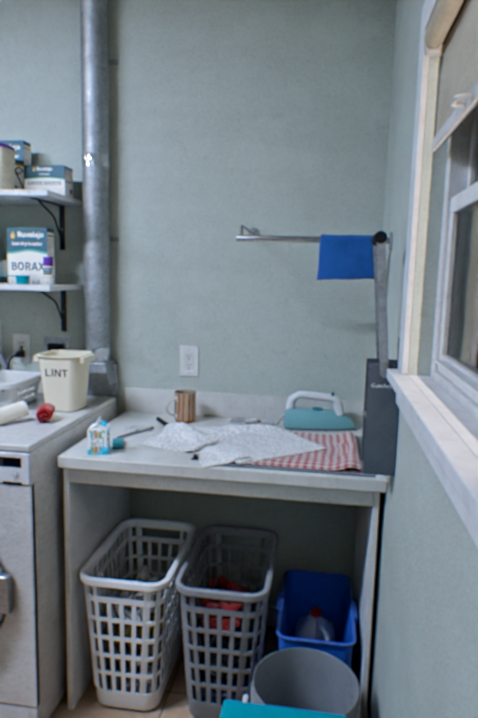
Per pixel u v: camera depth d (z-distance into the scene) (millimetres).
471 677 720
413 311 1349
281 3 2115
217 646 1858
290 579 2225
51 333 2427
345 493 1712
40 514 1773
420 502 1127
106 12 2150
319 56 2122
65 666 2008
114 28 2214
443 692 864
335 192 2181
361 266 1858
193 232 2280
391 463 1506
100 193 2216
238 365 2329
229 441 1973
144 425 2189
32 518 1724
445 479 851
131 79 2232
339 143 2154
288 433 2068
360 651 1880
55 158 2319
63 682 1998
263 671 1700
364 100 2120
